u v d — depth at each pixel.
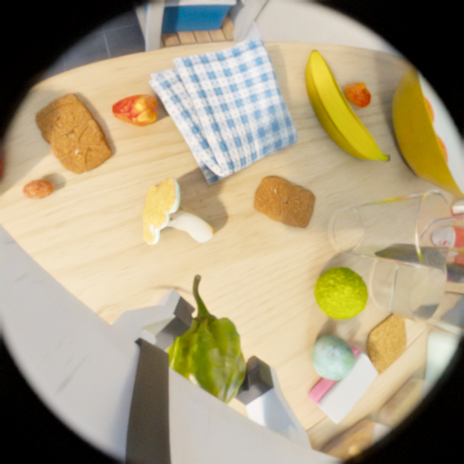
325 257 0.265
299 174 0.249
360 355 0.257
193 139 0.195
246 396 0.096
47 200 0.171
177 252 0.208
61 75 0.185
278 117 0.212
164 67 0.198
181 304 0.093
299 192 0.241
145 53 0.212
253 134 0.213
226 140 0.198
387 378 0.319
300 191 0.242
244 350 0.234
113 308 0.191
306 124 0.251
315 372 0.267
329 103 0.227
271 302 0.242
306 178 0.253
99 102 0.181
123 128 0.189
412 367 0.345
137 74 0.190
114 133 0.187
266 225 0.238
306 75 0.237
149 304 0.201
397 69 0.315
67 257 0.178
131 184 0.193
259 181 0.234
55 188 0.173
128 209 0.193
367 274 0.290
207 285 0.218
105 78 0.181
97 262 0.186
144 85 0.193
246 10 0.689
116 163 0.189
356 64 0.279
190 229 0.189
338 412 0.248
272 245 0.241
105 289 0.189
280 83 0.239
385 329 0.301
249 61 0.197
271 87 0.205
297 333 0.255
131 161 0.193
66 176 0.175
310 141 0.253
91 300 0.185
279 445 0.056
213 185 0.218
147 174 0.198
